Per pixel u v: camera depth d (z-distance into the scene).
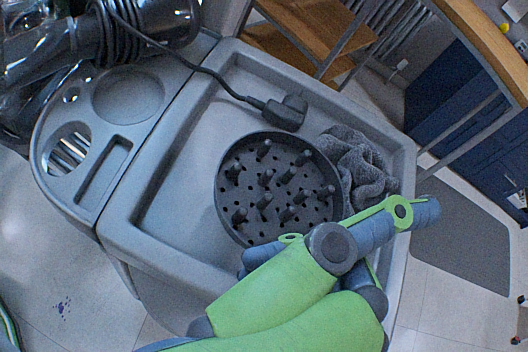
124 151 0.334
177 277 0.279
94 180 0.308
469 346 1.421
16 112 0.273
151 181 0.314
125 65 0.364
